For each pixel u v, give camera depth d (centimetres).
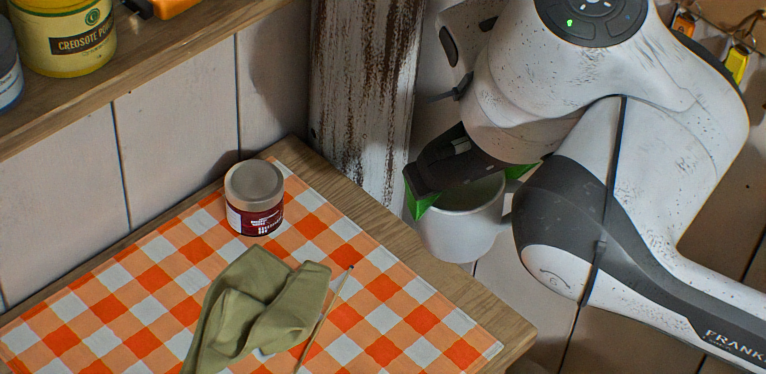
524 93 73.8
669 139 70.1
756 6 108.3
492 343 136.7
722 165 72.6
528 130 78.5
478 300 140.9
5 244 128.7
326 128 153.1
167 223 145.2
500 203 101.2
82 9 100.7
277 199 141.2
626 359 153.7
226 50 138.2
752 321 66.8
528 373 173.0
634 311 70.2
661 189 69.2
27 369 129.4
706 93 71.5
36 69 105.1
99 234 140.3
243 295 135.0
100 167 133.2
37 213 129.7
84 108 105.2
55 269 137.9
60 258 137.4
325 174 153.0
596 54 68.2
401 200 167.0
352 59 142.4
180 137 141.3
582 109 75.1
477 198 108.1
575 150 71.0
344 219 147.8
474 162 88.0
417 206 94.7
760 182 121.2
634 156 69.4
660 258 68.1
